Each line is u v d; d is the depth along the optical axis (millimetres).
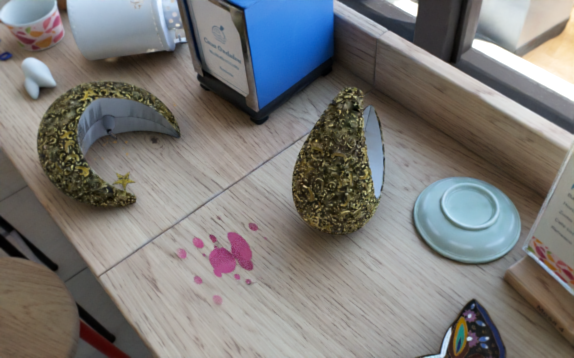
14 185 1978
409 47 573
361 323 459
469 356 416
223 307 476
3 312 824
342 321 461
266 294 481
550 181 509
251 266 499
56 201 561
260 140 598
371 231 516
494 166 556
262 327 462
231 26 539
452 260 491
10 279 858
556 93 688
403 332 452
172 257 511
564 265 441
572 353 433
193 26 594
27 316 817
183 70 681
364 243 508
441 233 493
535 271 462
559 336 442
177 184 566
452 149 574
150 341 460
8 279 858
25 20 745
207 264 504
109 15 637
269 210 538
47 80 653
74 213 550
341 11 620
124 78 678
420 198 529
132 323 472
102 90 559
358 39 613
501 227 490
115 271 505
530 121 497
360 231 516
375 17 810
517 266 466
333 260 498
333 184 428
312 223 467
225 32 554
